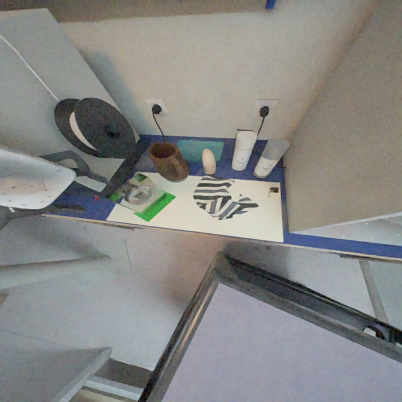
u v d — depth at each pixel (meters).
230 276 0.254
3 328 1.007
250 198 0.532
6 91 0.264
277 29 0.354
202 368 0.183
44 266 0.743
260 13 0.333
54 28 0.312
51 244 1.312
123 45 0.423
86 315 1.022
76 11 0.369
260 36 0.369
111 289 1.099
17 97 0.278
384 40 0.241
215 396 0.171
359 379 0.171
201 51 0.413
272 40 0.373
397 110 0.202
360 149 0.250
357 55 0.296
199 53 0.418
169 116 0.647
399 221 0.420
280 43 0.377
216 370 0.181
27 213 0.219
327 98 0.375
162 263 1.178
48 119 0.329
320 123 0.387
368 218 0.217
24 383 0.863
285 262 1.135
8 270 0.616
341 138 0.300
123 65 0.474
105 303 1.053
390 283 0.896
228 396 0.170
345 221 0.255
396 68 0.213
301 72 0.430
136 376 0.854
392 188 0.191
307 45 0.374
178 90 0.530
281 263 1.132
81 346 0.937
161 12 0.352
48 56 0.310
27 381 0.866
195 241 1.259
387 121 0.213
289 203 0.488
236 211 0.488
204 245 1.237
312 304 0.494
